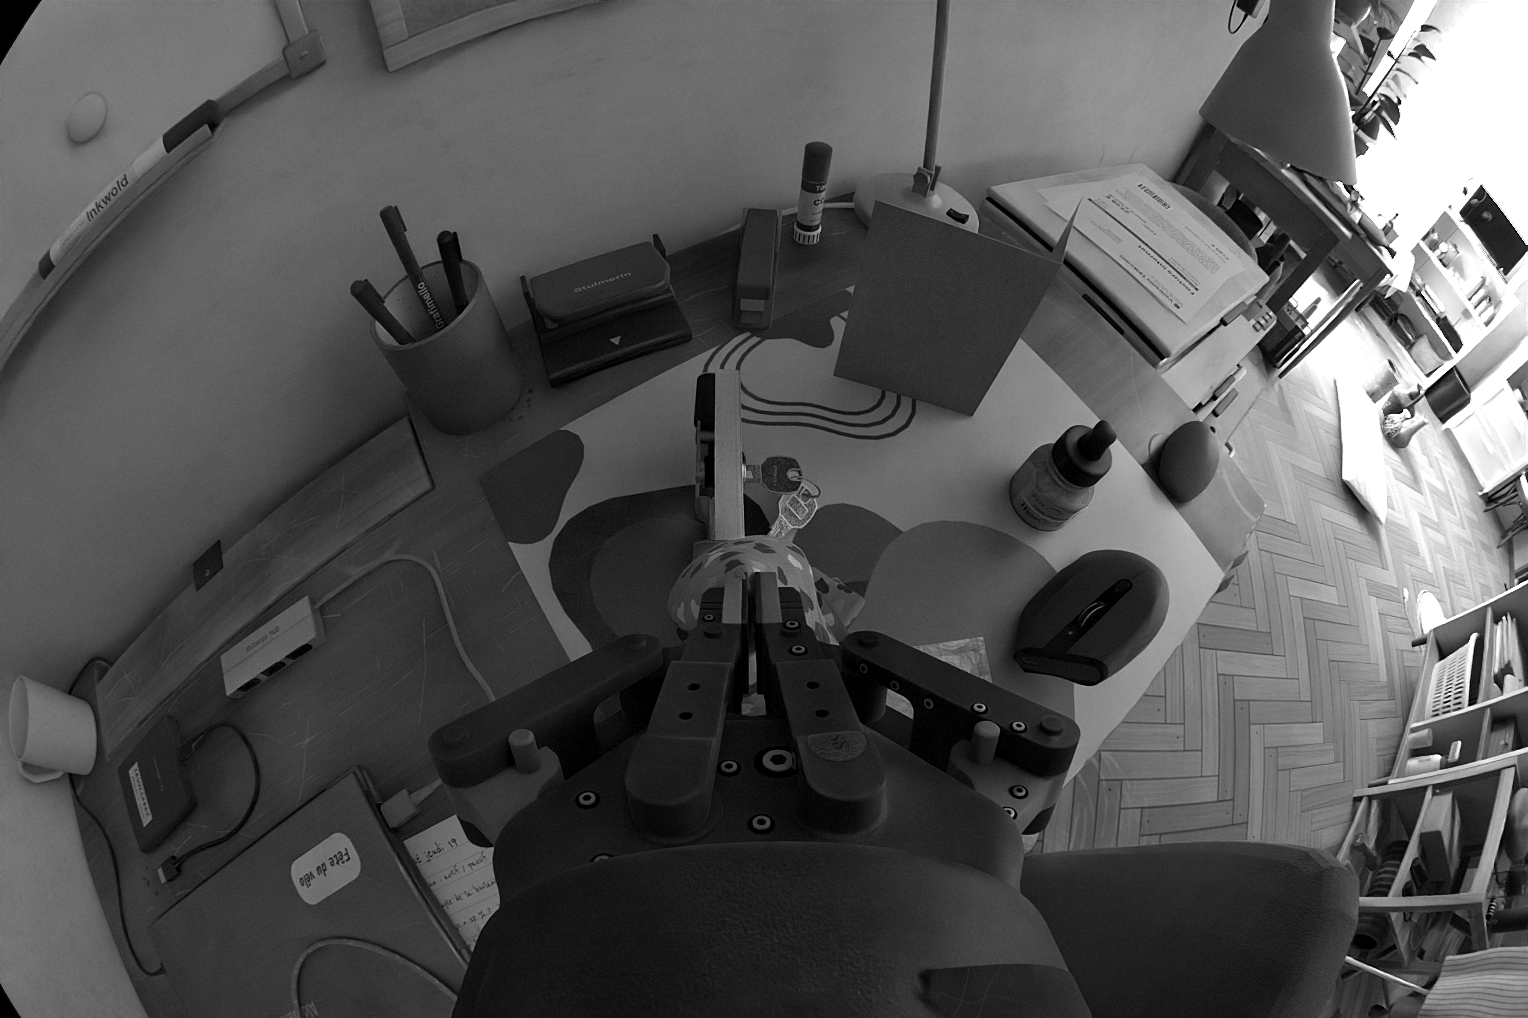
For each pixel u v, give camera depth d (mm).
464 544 317
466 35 189
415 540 314
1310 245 800
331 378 318
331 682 268
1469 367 1672
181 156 104
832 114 423
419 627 292
